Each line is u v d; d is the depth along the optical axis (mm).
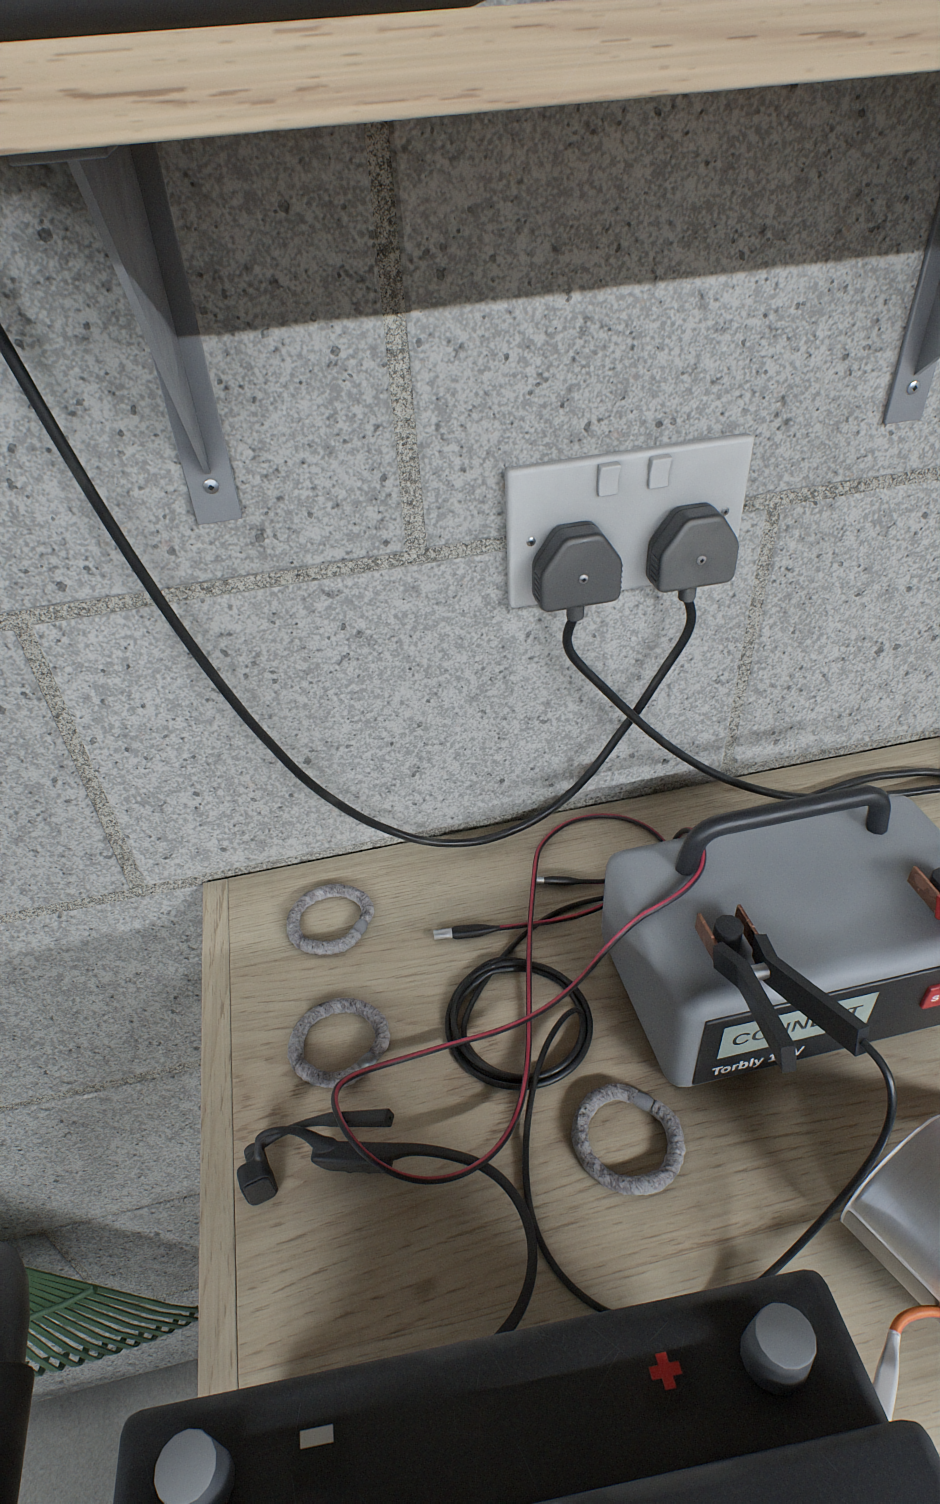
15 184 358
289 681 535
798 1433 225
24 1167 800
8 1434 322
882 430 516
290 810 601
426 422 455
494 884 606
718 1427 227
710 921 463
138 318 302
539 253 416
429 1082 493
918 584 597
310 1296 412
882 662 636
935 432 524
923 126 417
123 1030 712
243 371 421
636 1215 432
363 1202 445
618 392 467
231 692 506
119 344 402
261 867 633
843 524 553
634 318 445
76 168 232
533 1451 225
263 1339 400
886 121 413
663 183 409
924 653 639
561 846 630
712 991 430
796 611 589
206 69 180
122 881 609
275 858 627
